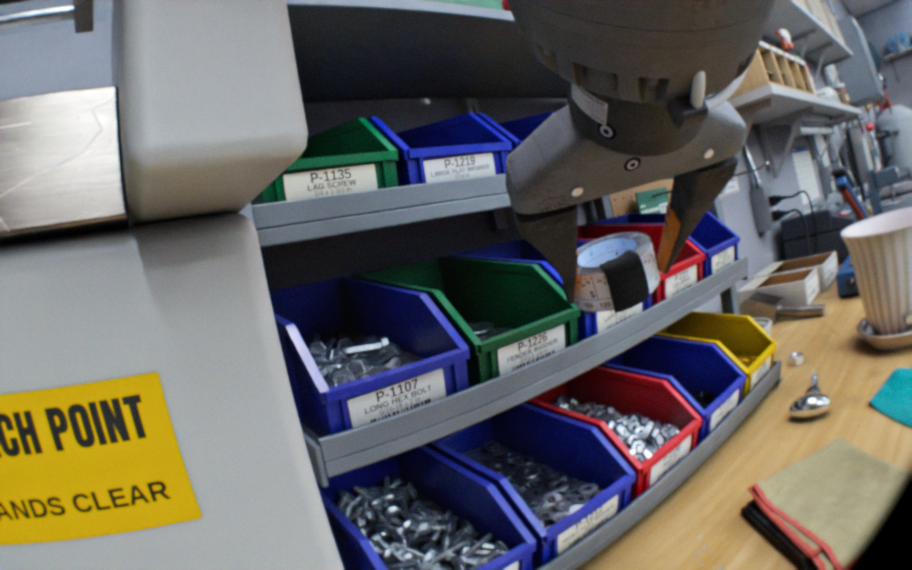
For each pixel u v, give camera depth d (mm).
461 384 351
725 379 495
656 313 457
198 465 99
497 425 511
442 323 368
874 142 1124
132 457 92
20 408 82
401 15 435
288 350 346
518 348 376
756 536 267
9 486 76
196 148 74
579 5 130
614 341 422
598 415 504
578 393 559
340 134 470
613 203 822
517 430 484
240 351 109
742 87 904
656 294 473
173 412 99
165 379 100
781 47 1655
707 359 518
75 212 93
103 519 84
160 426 97
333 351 409
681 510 360
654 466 378
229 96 78
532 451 466
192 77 75
